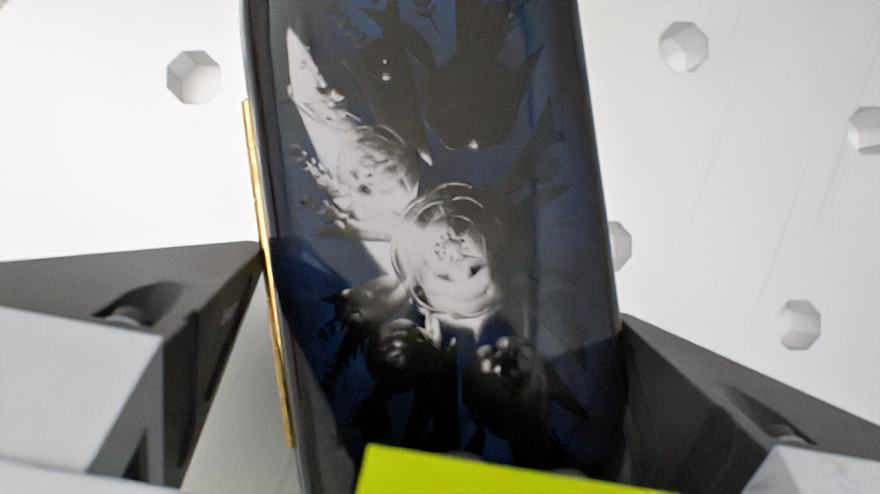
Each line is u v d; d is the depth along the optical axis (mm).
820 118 160
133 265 105
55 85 147
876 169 161
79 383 68
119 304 90
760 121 159
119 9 148
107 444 64
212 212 149
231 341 122
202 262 116
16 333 72
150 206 148
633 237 156
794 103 159
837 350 160
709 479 98
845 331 160
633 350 132
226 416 149
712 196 158
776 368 159
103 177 148
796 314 169
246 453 149
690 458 105
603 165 156
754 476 87
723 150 158
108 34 148
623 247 162
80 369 69
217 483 149
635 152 156
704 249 157
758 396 107
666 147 157
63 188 147
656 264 157
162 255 114
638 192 156
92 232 147
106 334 75
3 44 146
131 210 148
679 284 157
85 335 74
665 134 157
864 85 161
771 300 159
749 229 158
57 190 147
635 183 156
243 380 149
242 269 118
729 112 158
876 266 161
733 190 158
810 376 159
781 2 159
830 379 160
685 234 157
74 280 92
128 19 148
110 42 148
